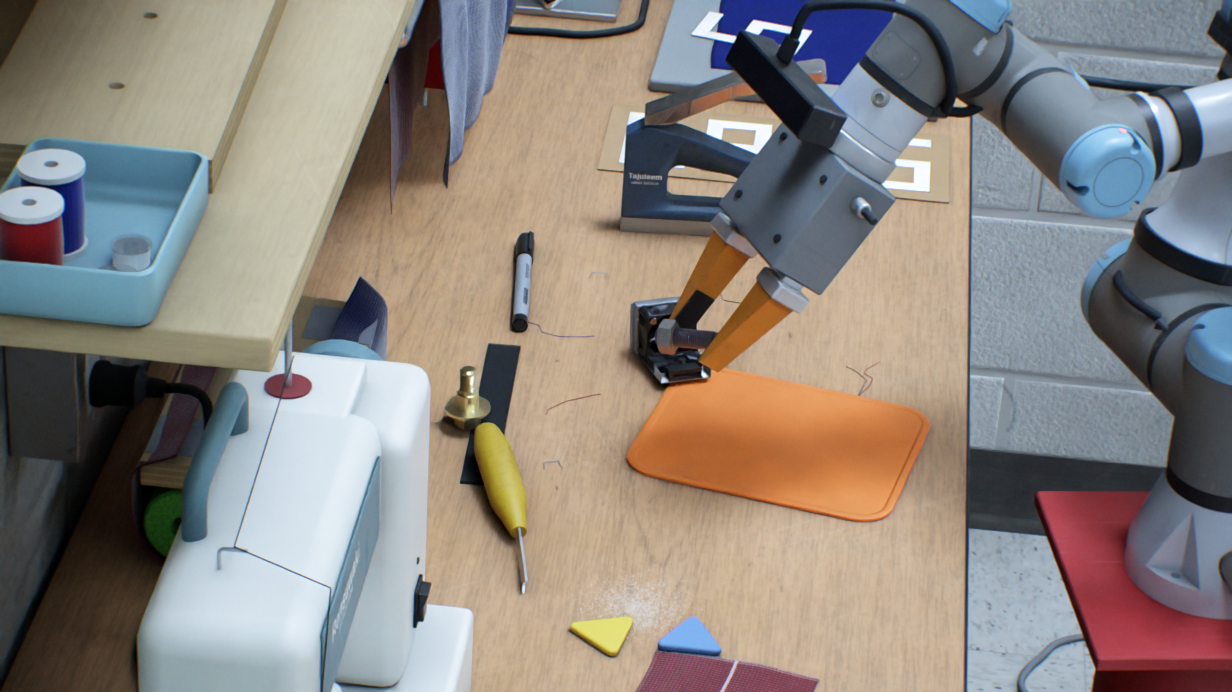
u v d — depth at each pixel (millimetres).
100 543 2151
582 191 2639
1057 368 3470
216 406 1737
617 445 2295
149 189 1561
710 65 2840
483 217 2590
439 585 2129
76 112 1604
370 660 1886
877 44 2169
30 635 2055
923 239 2598
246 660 1615
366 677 1893
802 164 2186
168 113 1609
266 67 1706
